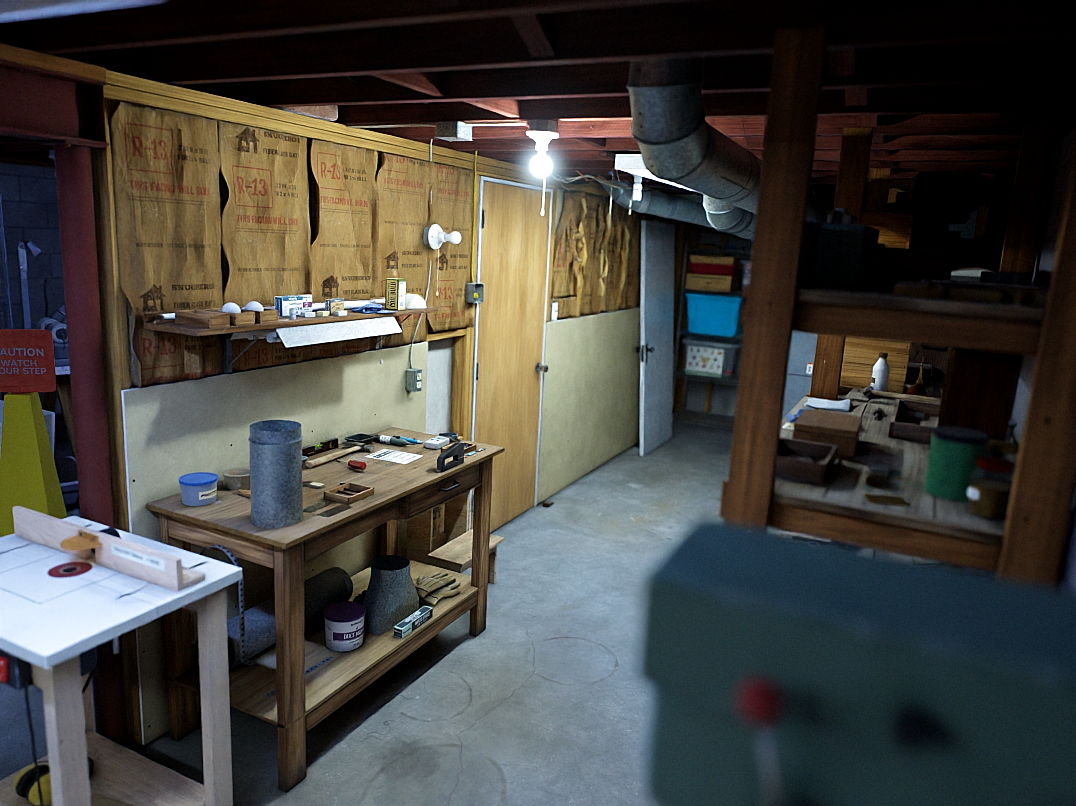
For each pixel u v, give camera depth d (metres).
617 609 3.809
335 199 3.082
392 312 3.106
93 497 2.360
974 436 1.604
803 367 5.573
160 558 1.913
